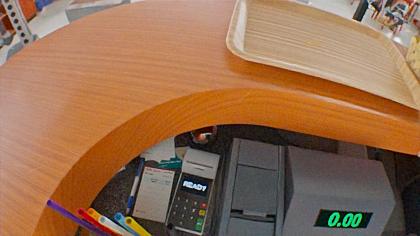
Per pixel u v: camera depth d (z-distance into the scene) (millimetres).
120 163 290
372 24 3254
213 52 331
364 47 393
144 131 284
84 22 391
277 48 346
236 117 344
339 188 282
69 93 267
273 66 320
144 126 277
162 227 412
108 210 422
